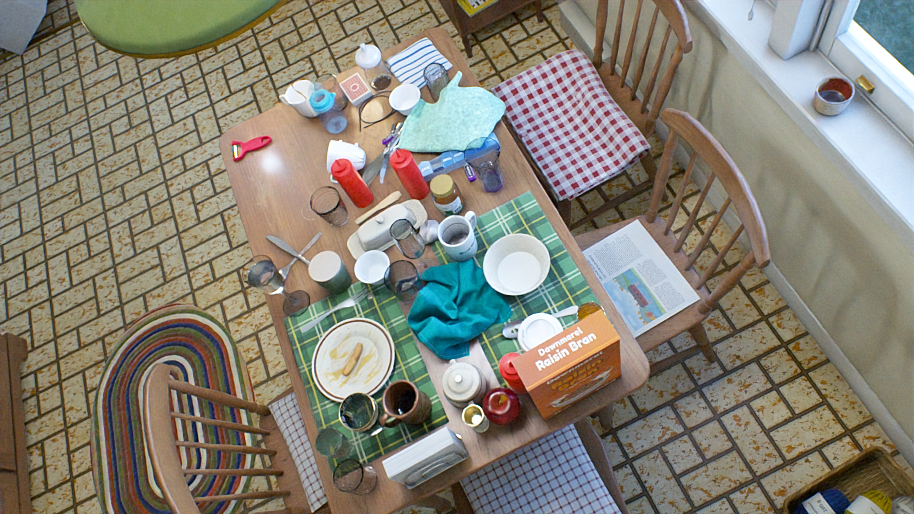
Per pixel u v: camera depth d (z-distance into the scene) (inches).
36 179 123.63
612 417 83.14
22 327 109.35
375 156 71.36
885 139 56.79
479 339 59.74
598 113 79.12
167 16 31.65
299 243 68.62
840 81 58.04
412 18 120.62
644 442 81.07
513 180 66.33
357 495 56.23
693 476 78.29
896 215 54.19
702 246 65.88
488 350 59.11
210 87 124.21
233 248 107.03
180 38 31.95
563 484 62.74
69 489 94.93
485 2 109.61
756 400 80.39
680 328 68.26
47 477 96.51
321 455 58.40
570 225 95.85
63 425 99.68
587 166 78.19
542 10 114.71
